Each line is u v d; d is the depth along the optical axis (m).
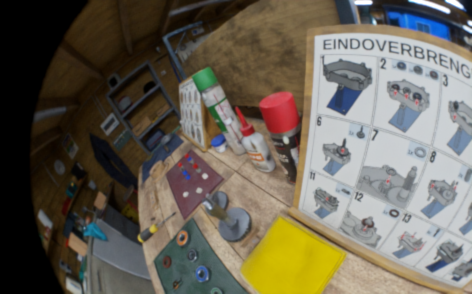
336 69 0.158
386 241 0.163
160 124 2.030
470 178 0.059
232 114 0.410
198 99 0.514
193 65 0.693
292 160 0.284
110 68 0.977
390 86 0.118
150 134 1.946
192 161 0.552
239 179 0.419
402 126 0.123
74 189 0.657
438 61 0.060
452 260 0.066
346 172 0.193
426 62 0.073
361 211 0.188
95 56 0.479
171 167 0.622
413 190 0.126
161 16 0.931
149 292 0.733
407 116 0.115
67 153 0.675
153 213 0.439
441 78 0.066
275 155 0.440
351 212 0.201
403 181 0.135
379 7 2.157
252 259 0.229
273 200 0.338
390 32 0.088
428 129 0.099
